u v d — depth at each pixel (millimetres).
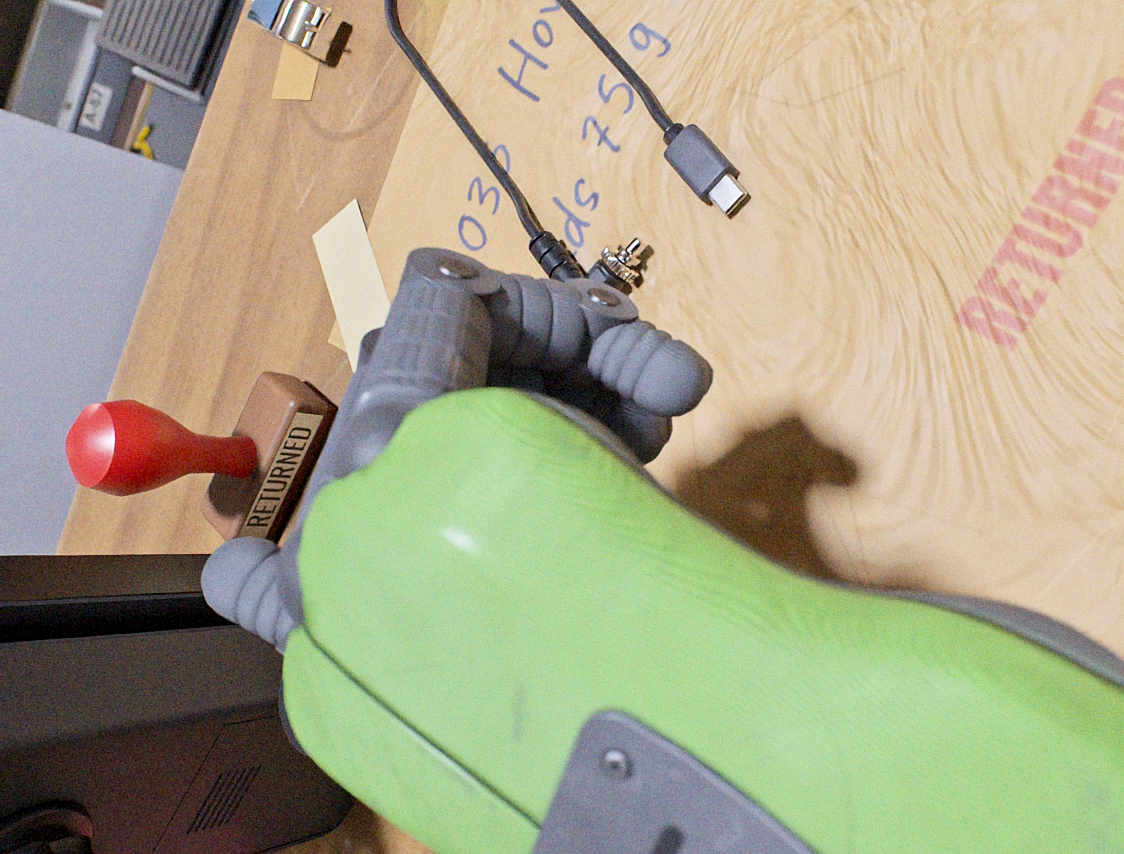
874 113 237
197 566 276
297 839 297
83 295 782
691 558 100
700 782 92
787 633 95
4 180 717
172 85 1888
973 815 85
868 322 233
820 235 242
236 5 1878
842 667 92
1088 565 202
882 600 99
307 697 123
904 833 86
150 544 386
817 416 238
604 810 98
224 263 377
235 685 244
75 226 766
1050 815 84
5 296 733
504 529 100
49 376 771
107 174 779
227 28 1886
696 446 255
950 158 226
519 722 102
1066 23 215
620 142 278
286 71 367
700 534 104
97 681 219
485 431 105
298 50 364
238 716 238
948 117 227
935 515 220
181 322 389
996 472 214
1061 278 210
